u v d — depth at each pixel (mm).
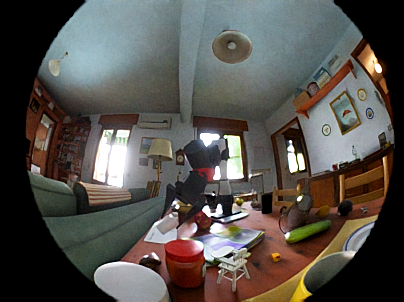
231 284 84
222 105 2745
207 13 842
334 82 931
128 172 2205
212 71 1818
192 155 273
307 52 1088
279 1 466
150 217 538
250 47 890
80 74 1062
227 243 255
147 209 557
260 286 61
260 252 184
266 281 70
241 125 3162
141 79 1802
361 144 582
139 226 366
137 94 2164
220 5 721
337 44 555
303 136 1917
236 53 1046
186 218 238
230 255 183
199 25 861
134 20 712
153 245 218
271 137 3065
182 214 654
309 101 1520
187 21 797
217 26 1034
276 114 2852
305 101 1604
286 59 1379
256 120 3380
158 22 871
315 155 1574
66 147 1760
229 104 2707
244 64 1644
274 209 593
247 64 1637
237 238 282
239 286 75
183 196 259
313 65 1280
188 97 2077
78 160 1832
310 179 1287
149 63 1511
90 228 114
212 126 2974
